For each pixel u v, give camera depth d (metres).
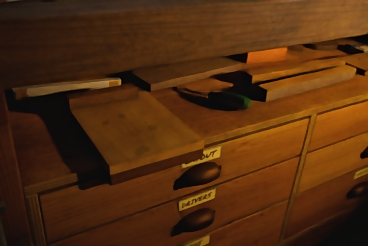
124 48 0.463
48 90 0.801
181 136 0.658
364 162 1.094
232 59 1.109
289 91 0.880
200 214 0.771
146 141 0.637
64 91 0.815
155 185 0.680
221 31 0.530
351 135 0.979
